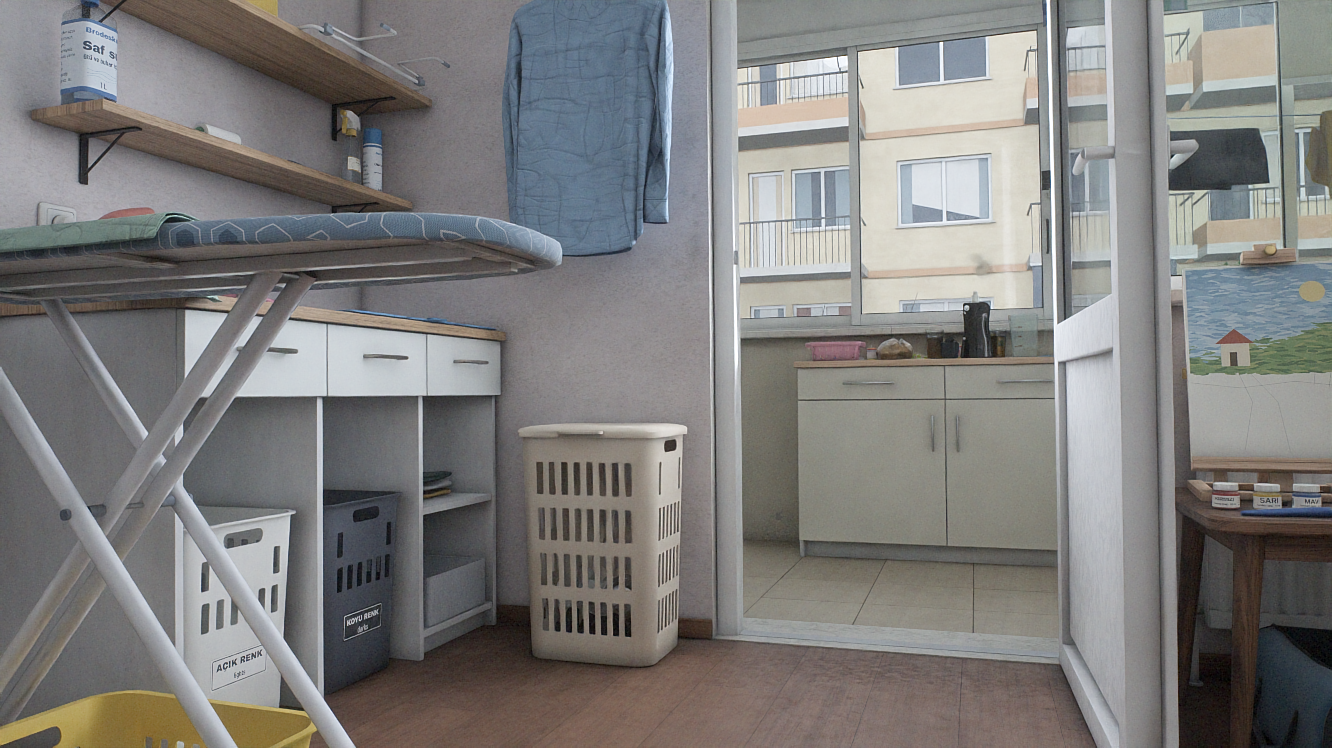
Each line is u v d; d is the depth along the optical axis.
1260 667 1.698
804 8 4.291
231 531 1.792
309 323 1.941
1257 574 1.524
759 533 4.218
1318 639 1.756
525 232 1.059
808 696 2.040
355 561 2.151
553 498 2.332
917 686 2.100
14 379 1.763
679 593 2.559
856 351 3.777
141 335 1.661
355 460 2.412
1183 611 1.934
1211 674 2.130
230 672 1.797
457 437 2.749
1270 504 1.571
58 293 1.396
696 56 2.571
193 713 1.117
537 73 2.516
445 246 1.029
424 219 0.972
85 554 1.255
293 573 2.001
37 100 1.898
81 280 1.231
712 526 2.541
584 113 2.479
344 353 2.048
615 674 2.215
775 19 4.334
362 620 2.181
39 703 1.728
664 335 2.586
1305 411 1.718
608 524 2.285
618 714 1.936
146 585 1.647
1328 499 1.675
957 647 2.396
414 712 1.957
